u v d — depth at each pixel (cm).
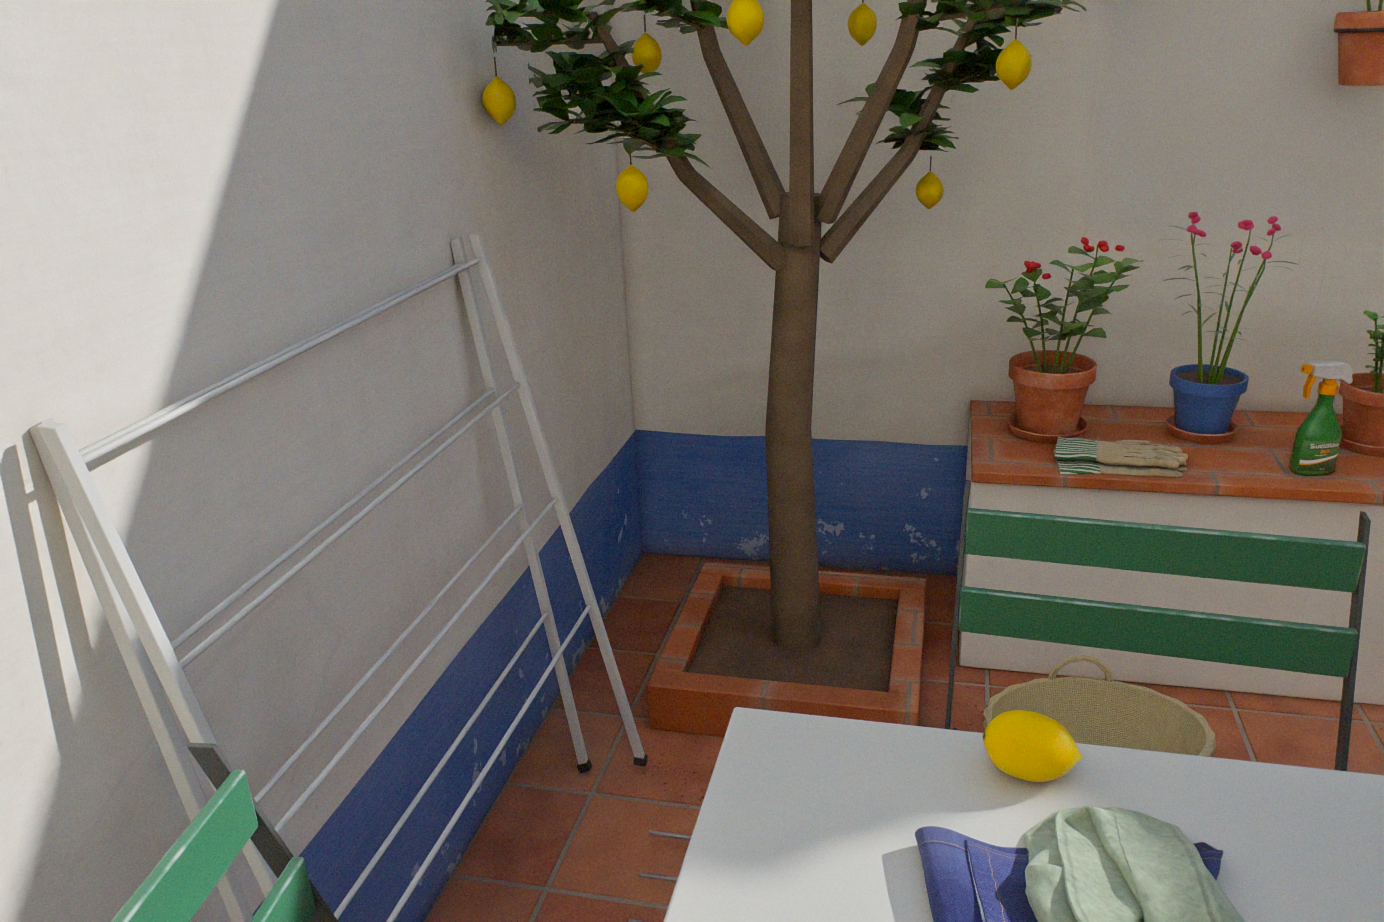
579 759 205.5
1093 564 126.6
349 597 146.5
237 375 117.7
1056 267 239.1
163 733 104.4
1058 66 223.5
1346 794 89.0
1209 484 205.2
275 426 128.2
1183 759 93.9
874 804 90.1
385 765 158.7
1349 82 202.2
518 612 206.8
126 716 106.8
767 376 264.9
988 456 222.0
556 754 212.5
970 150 233.8
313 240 133.8
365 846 154.3
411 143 156.6
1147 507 211.7
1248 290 217.5
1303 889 79.6
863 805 90.0
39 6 92.3
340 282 140.2
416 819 169.5
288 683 133.6
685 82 242.1
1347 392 214.2
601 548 256.2
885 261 247.3
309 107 131.5
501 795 201.7
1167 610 122.8
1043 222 236.1
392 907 163.2
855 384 260.4
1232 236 228.4
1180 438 226.6
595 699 229.4
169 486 111.0
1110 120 225.1
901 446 263.8
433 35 161.3
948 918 75.7
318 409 136.8
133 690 107.5
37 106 92.6
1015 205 236.1
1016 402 231.2
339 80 137.5
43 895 97.8
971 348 250.5
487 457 188.8
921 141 202.4
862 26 204.2
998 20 198.2
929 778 92.9
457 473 177.4
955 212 239.6
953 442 260.4
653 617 260.3
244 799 88.1
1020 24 194.3
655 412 275.7
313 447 136.2
